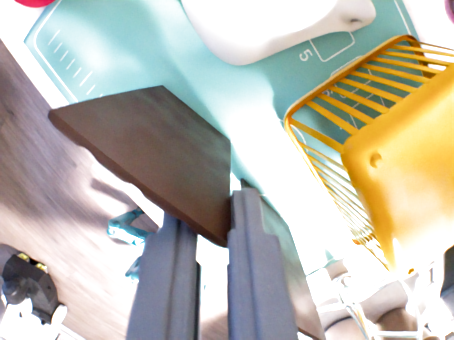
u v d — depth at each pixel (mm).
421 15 132
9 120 864
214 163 117
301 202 207
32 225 1160
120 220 905
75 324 1695
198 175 93
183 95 164
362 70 155
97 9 131
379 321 313
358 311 208
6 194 1058
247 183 195
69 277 1367
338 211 205
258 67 156
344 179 125
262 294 57
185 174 86
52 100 160
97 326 1673
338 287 250
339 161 190
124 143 70
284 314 53
